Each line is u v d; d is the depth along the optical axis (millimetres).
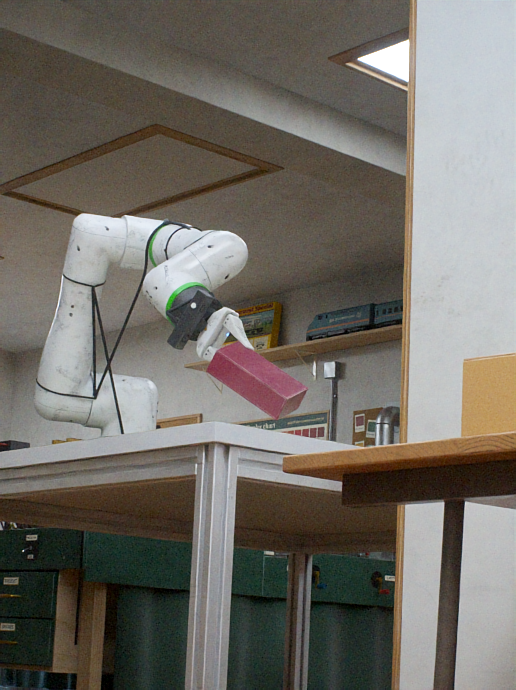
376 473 1782
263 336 8624
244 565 4677
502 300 2415
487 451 1593
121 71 5035
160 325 9559
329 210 7057
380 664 5109
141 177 6688
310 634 4892
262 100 5476
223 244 3033
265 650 4742
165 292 2974
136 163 6498
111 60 5004
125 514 3637
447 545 1702
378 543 3775
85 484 2610
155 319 9546
